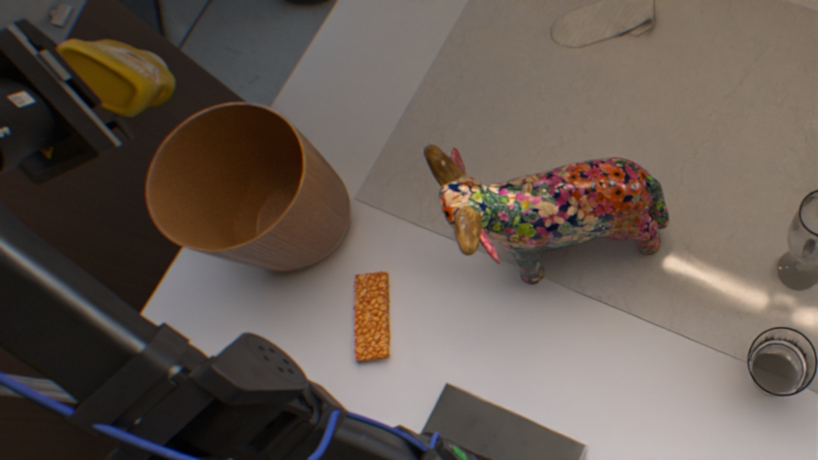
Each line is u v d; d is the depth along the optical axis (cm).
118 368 42.6
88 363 42.1
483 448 86.4
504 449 86.3
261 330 93.4
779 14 102.0
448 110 100.5
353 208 97.4
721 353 89.7
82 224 110.7
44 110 51.2
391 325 92.8
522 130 99.1
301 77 103.3
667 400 88.5
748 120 97.8
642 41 101.9
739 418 87.5
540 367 90.4
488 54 102.6
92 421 41.8
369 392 90.6
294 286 94.8
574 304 92.3
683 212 94.7
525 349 91.1
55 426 114.0
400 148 99.2
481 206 74.5
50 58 51.8
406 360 91.4
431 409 89.6
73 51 58.1
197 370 45.2
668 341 90.5
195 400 44.2
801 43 100.6
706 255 93.0
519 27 103.5
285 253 85.3
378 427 61.3
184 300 95.0
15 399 106.6
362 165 99.1
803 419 87.1
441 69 102.3
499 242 80.4
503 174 97.4
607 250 93.8
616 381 89.4
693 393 88.6
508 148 98.4
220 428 49.9
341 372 91.4
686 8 103.0
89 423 41.7
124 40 110.6
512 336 91.6
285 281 95.1
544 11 104.0
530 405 89.1
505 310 92.6
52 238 106.5
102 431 41.9
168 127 122.0
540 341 91.3
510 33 103.3
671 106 99.0
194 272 96.0
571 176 78.5
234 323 93.9
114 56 61.7
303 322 93.4
